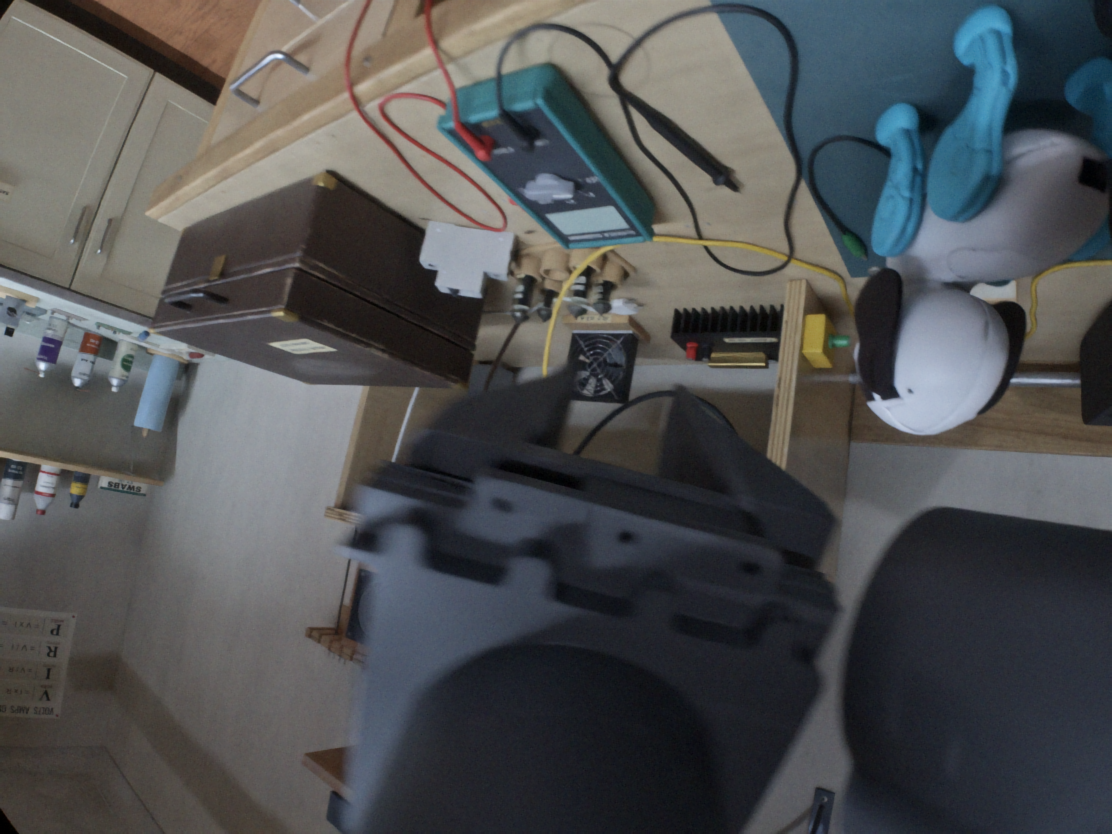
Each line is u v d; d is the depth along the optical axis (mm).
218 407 1976
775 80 336
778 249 537
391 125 447
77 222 1489
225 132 678
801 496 115
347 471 944
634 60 346
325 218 527
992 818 78
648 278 650
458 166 496
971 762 79
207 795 1486
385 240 583
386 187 551
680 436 156
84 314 1612
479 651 95
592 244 517
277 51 538
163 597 1906
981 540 95
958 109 323
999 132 248
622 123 406
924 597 92
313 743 1271
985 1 249
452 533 95
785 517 109
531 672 87
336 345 579
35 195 1397
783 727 95
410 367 620
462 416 111
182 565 1867
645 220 476
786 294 589
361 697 100
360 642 916
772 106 358
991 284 332
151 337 1789
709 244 537
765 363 706
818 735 720
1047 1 236
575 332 831
